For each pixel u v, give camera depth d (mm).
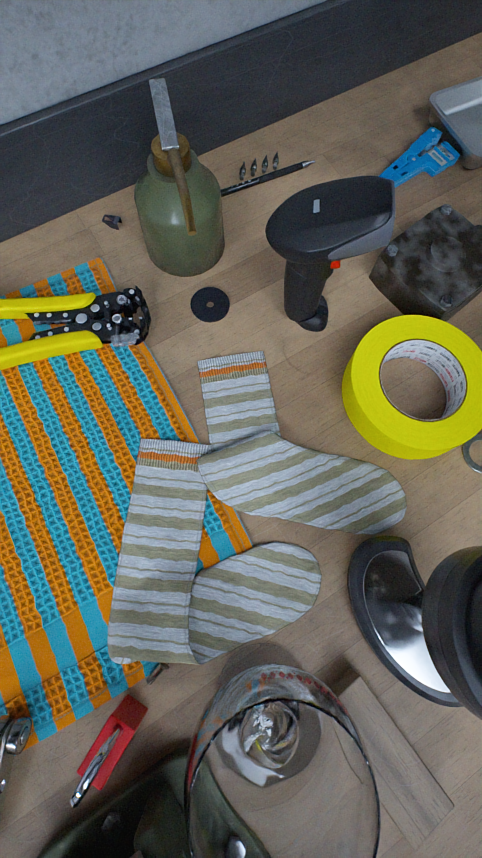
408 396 413
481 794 317
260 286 444
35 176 409
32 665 330
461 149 491
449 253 409
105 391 400
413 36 521
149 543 357
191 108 439
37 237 452
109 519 365
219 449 381
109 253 450
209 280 444
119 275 442
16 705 321
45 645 334
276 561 359
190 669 335
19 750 302
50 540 358
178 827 274
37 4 314
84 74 368
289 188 485
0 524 360
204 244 408
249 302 438
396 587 344
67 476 375
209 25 390
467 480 390
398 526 375
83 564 353
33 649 333
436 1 496
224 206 474
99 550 357
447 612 216
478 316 443
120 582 348
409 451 371
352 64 505
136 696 328
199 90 428
